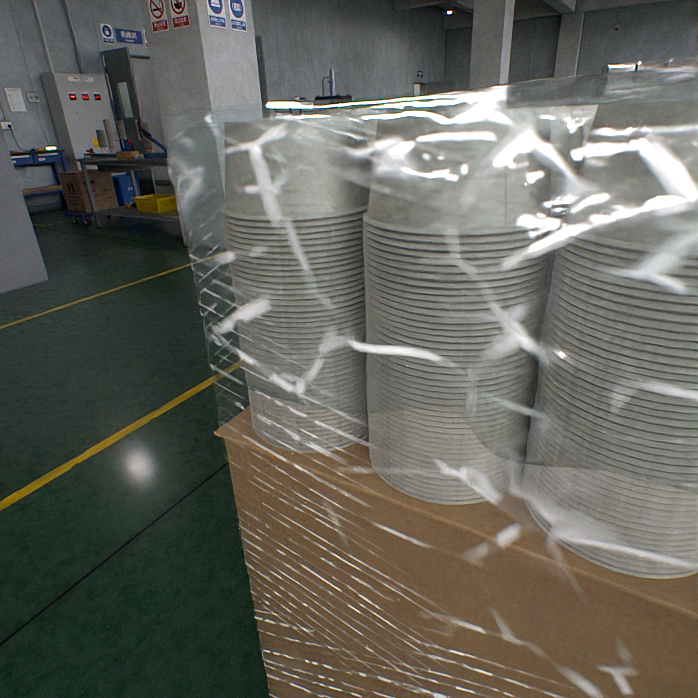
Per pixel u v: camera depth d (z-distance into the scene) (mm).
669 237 251
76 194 6099
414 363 362
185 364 2504
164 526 1498
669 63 2485
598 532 334
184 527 1491
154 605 1253
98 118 7597
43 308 3385
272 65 11015
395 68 15669
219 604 1248
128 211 5837
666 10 14953
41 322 3139
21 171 7120
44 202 7466
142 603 1260
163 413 2086
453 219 310
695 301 253
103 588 1305
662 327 265
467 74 18482
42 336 2925
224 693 1053
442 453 385
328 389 447
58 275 4139
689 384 273
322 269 401
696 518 309
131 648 1152
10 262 3754
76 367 2525
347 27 13116
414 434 386
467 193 304
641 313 269
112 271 4183
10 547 1448
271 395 458
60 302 3488
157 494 1630
